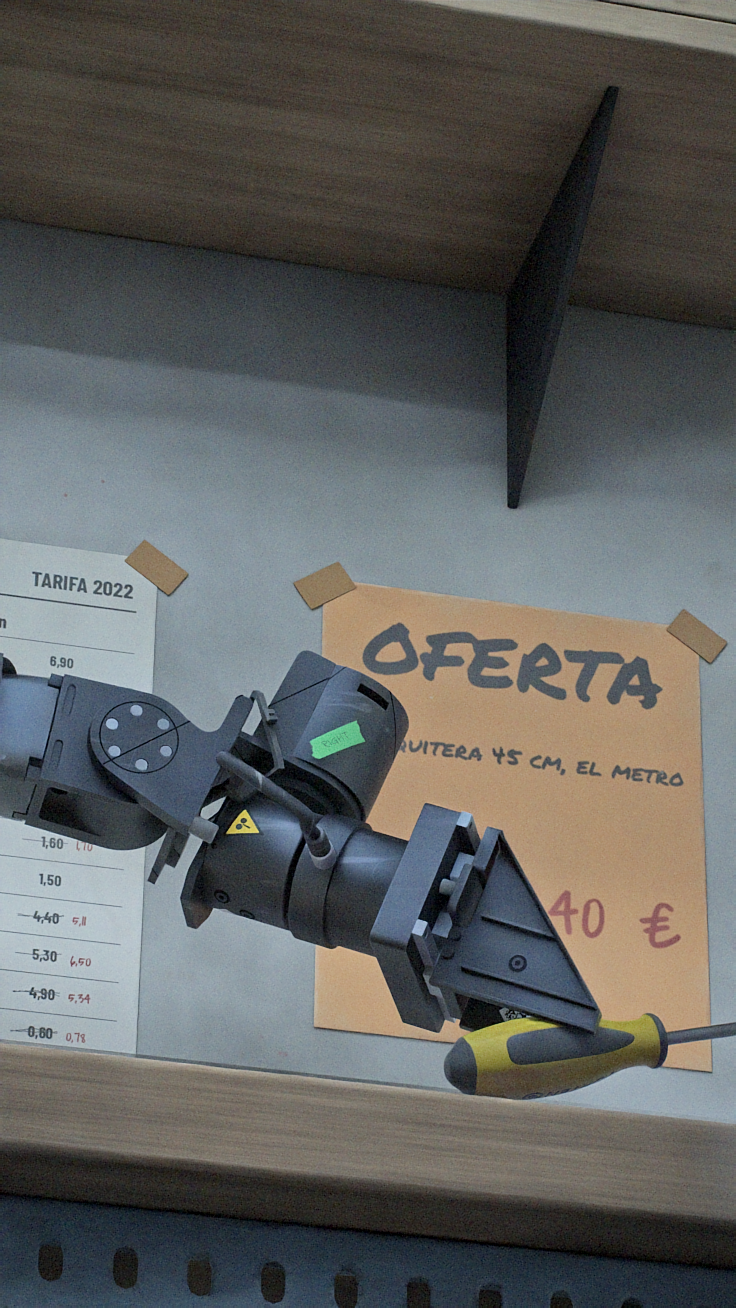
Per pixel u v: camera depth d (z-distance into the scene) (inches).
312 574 81.77
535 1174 51.08
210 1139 50.23
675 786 81.45
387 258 85.13
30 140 81.61
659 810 81.09
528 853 79.87
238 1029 76.48
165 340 83.72
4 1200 50.52
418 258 85.11
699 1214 51.38
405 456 83.75
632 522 84.37
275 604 81.24
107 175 82.64
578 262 85.14
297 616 81.23
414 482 83.50
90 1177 50.14
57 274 83.86
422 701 80.97
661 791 81.32
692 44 78.63
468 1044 68.03
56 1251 52.51
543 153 81.71
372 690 72.73
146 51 78.94
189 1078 50.56
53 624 79.75
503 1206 50.87
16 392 82.21
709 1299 52.22
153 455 82.25
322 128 81.09
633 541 84.15
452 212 83.60
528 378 83.29
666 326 87.08
